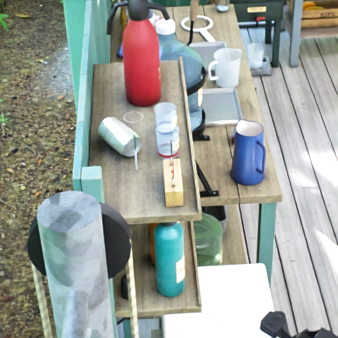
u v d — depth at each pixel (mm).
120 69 2327
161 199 1844
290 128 4587
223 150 2941
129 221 1804
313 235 3854
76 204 521
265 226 2825
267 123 4635
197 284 2035
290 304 3512
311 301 3512
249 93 3251
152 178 1908
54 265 522
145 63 2078
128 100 2172
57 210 517
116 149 1962
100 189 1740
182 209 1813
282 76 5053
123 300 2015
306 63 5173
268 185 2768
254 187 2761
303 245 3800
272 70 5116
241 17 4901
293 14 4925
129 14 2028
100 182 1729
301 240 3829
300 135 4528
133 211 1813
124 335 3141
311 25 5118
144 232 2218
